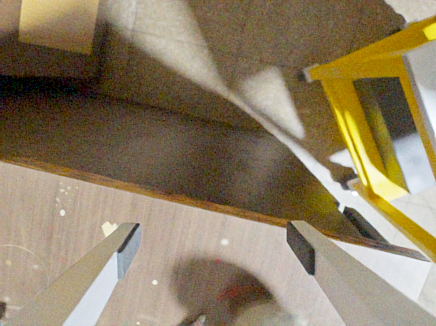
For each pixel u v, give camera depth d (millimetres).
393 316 73
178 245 293
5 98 606
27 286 307
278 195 415
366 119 774
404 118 675
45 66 657
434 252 566
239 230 288
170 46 975
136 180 350
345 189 982
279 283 296
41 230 296
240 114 1006
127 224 140
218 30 961
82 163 363
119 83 1002
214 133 769
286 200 402
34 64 619
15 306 312
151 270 299
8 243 299
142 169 390
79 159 373
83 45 791
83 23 766
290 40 959
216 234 290
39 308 76
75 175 291
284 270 294
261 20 951
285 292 298
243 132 899
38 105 613
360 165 817
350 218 427
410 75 395
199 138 665
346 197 1043
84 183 285
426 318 72
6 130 416
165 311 307
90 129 525
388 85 664
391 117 676
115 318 310
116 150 443
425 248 592
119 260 111
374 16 937
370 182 808
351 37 950
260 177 480
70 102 726
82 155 389
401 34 754
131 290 304
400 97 667
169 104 1008
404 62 396
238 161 547
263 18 950
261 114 1003
